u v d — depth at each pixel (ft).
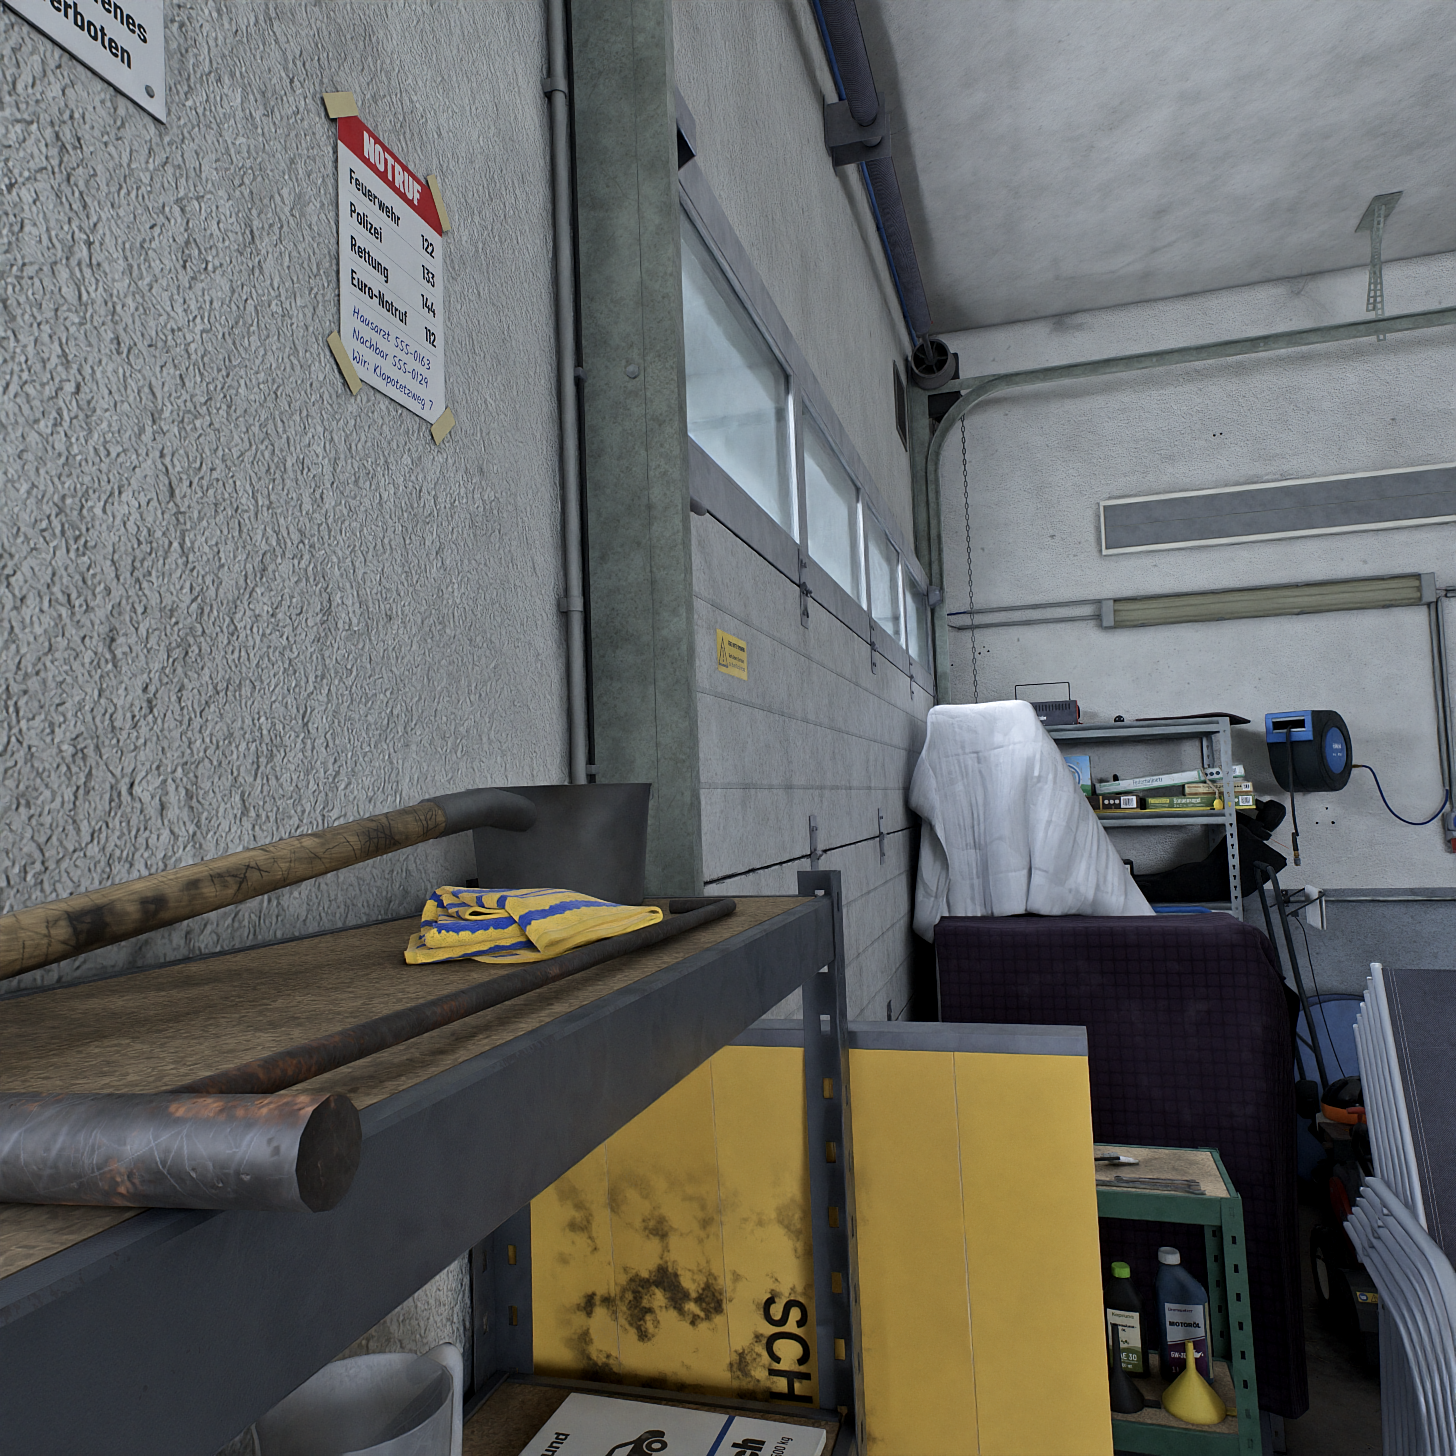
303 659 2.542
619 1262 3.129
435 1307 2.937
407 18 3.154
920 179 12.811
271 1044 1.268
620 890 2.672
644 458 4.086
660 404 4.089
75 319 1.994
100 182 2.066
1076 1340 2.793
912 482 15.691
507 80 3.736
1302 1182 14.734
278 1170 0.685
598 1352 3.162
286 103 2.609
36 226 1.930
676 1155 3.063
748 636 5.672
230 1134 0.701
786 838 6.253
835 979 2.806
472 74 3.499
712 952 1.869
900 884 10.848
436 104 3.278
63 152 1.993
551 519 3.888
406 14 3.150
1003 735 11.224
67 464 1.959
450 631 3.168
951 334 17.042
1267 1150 9.124
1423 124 12.243
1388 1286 7.407
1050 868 10.689
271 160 2.541
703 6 6.207
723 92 6.550
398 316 2.995
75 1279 0.638
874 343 12.592
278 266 2.538
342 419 2.736
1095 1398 2.788
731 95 6.727
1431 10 10.471
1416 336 15.260
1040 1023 9.820
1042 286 15.633
